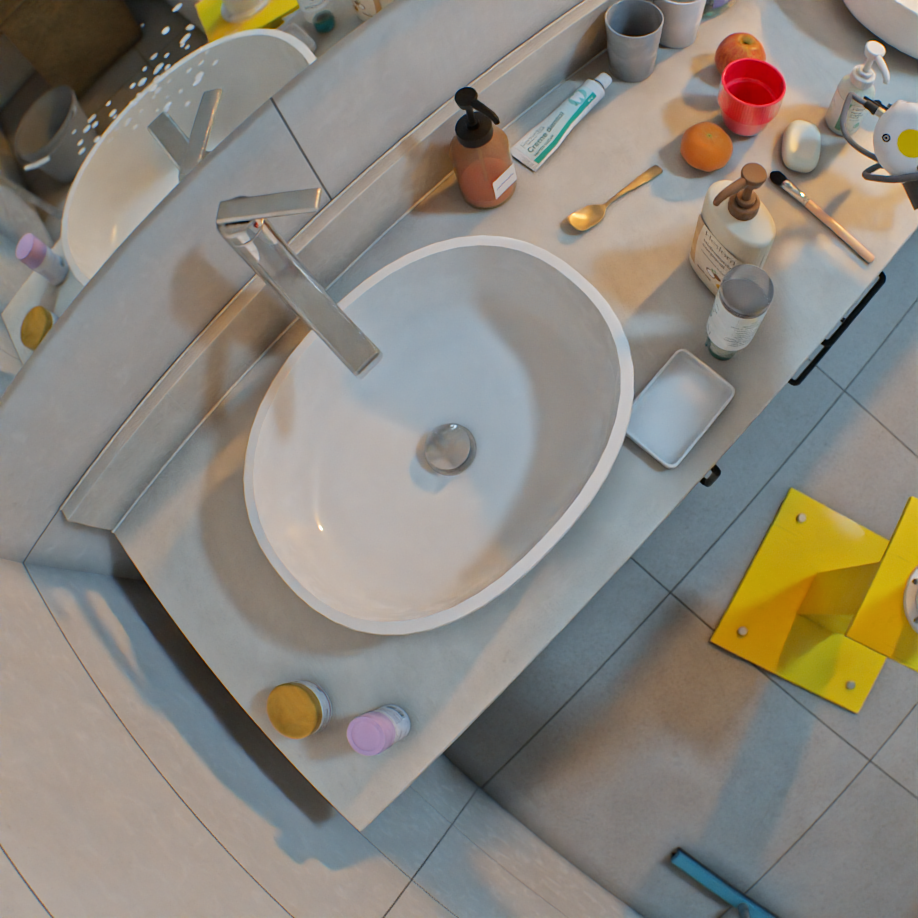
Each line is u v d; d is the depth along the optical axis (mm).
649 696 1489
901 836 1413
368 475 772
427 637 748
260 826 669
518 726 1457
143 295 604
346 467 771
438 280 768
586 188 898
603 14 886
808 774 1453
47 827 366
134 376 662
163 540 753
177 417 745
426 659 742
